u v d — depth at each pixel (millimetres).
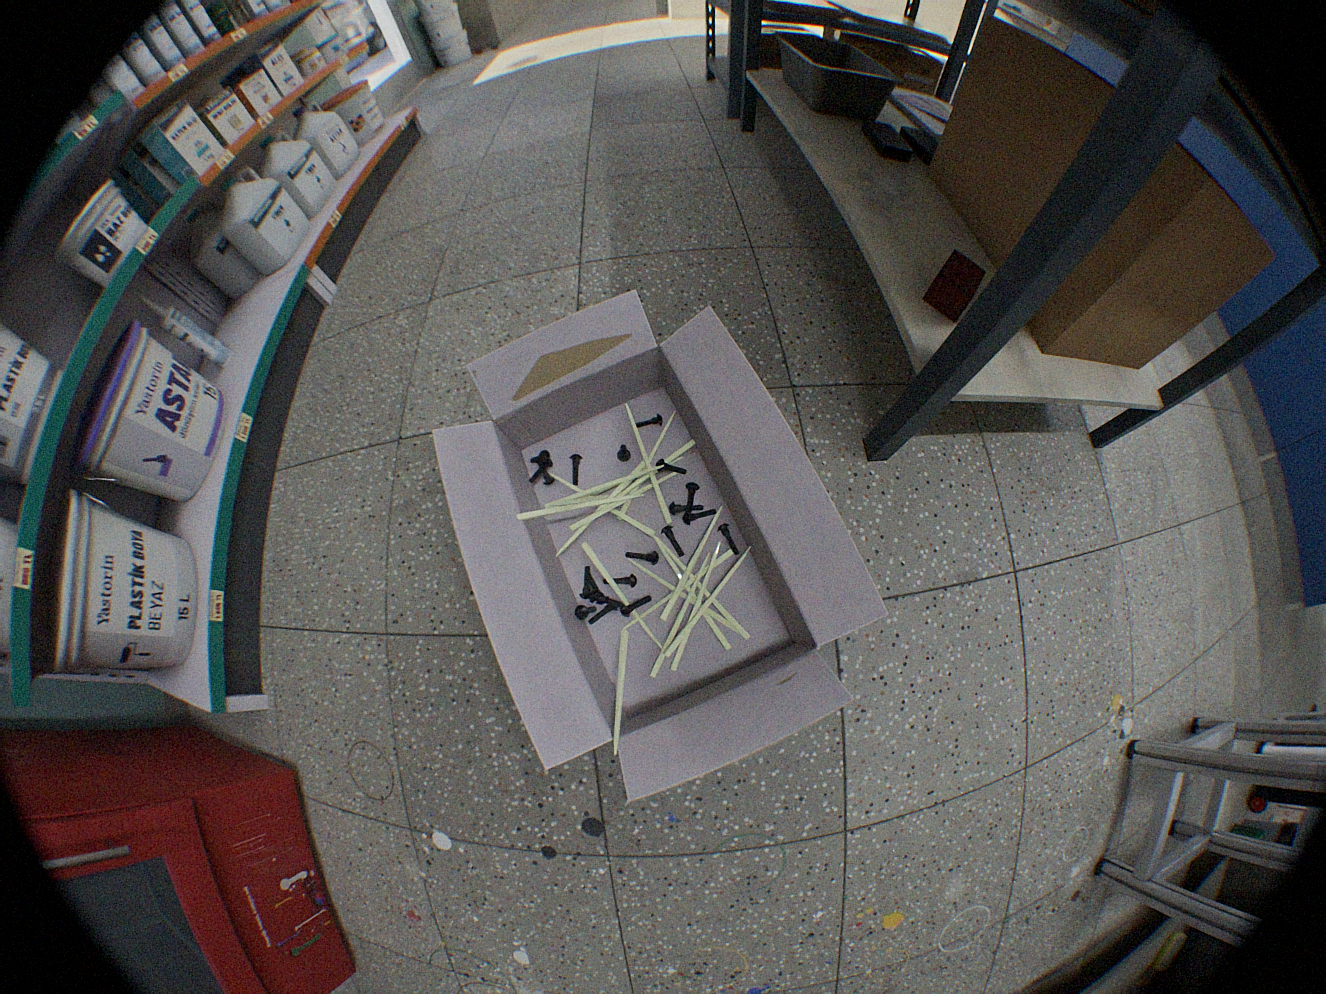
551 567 503
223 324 637
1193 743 269
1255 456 498
